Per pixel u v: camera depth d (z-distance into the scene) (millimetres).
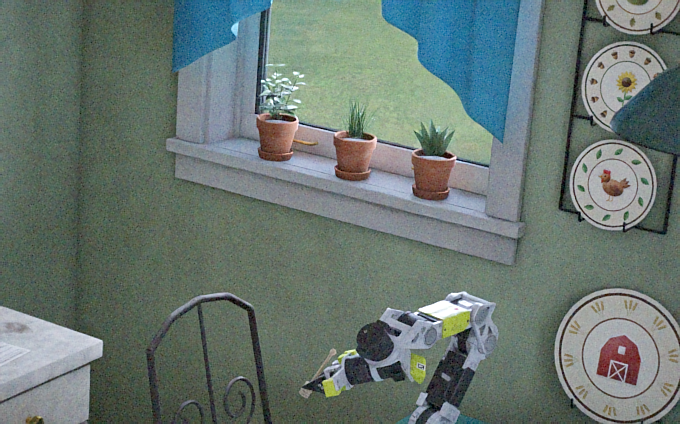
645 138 2328
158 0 3741
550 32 3200
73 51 3884
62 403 3148
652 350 3199
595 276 3264
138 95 3840
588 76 3145
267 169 3623
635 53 3090
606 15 3084
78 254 4070
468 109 3246
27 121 3796
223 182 3732
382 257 3548
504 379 3441
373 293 3583
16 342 3150
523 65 3226
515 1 3152
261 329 3788
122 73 3853
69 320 4112
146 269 3951
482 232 3371
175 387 3984
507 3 3163
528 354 3394
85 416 3224
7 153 3760
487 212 3349
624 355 3232
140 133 3863
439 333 2834
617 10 3071
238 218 3752
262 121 3618
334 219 3598
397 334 2817
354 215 3545
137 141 3874
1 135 3728
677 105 2326
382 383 3625
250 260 3760
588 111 3149
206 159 3715
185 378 3959
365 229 3557
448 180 3448
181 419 3997
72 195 4007
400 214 3476
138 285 3978
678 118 2313
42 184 3896
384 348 2728
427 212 3409
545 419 3406
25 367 3034
